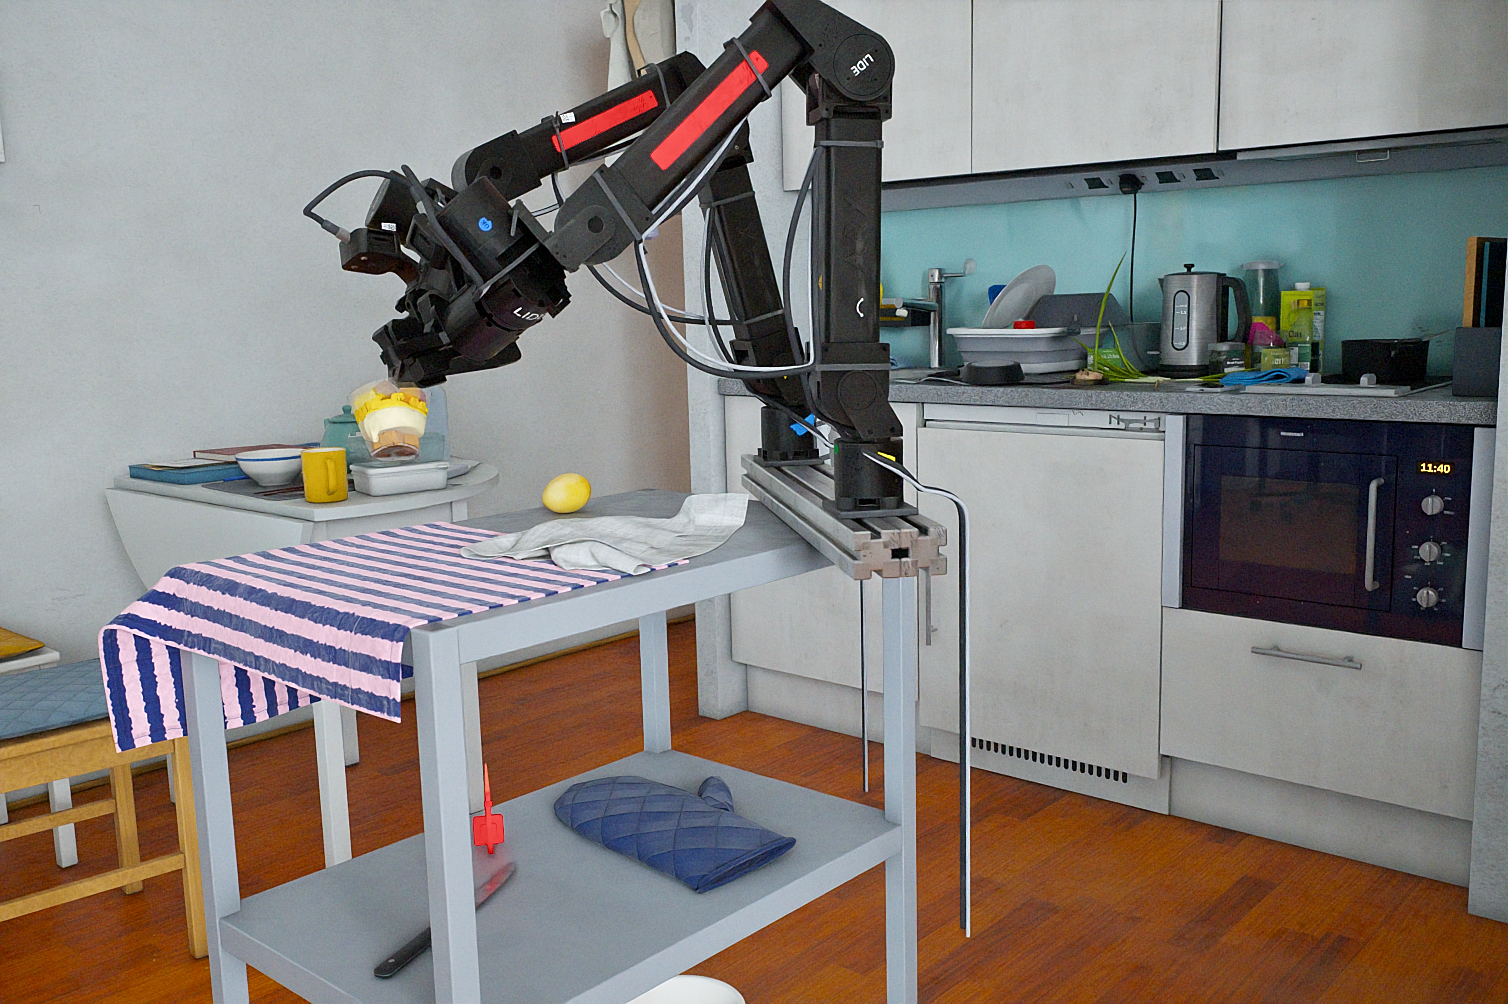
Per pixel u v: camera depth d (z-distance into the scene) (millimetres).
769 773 3158
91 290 3095
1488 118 2458
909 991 1468
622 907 1256
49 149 3003
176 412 3268
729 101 1089
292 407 3495
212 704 1233
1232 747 2675
